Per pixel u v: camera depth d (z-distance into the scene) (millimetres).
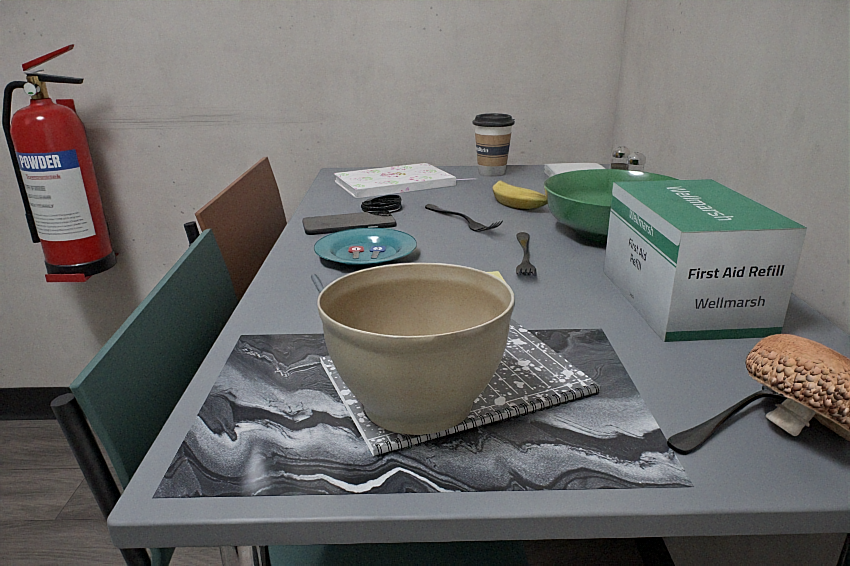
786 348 490
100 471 555
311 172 1542
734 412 537
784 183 807
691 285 646
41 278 1643
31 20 1393
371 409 505
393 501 457
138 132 1496
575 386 578
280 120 1490
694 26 1061
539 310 746
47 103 1362
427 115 1491
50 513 1464
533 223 1050
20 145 1342
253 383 604
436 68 1449
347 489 468
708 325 667
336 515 445
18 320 1691
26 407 1799
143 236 1601
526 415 551
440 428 510
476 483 473
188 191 1556
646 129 1293
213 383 606
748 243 631
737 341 671
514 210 1120
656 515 446
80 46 1417
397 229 1029
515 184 1287
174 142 1507
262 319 732
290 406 568
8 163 1520
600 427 534
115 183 1544
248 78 1451
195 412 562
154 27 1403
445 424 510
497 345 483
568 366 612
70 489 1538
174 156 1520
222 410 563
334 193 1238
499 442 517
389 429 513
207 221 975
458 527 447
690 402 568
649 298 705
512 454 503
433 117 1493
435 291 593
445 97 1475
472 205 1151
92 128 1490
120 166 1528
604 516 445
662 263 668
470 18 1407
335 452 508
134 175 1537
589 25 1417
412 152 1526
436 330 596
